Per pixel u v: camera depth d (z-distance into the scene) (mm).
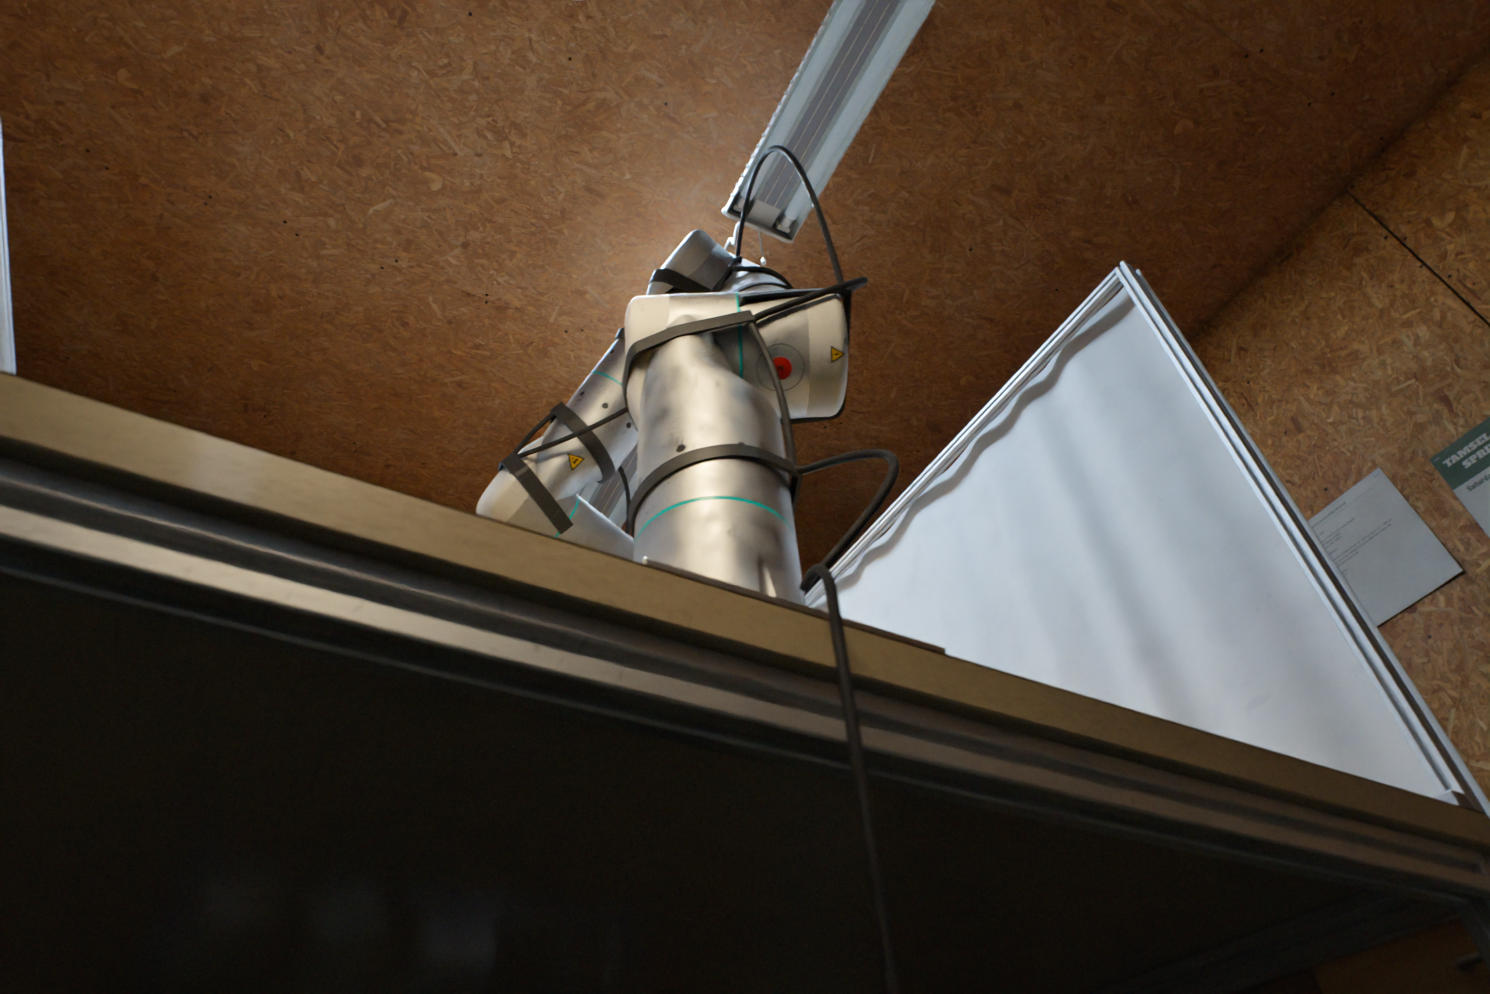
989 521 1532
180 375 2248
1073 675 1254
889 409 2426
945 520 1638
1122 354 1355
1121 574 1234
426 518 409
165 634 432
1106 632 1230
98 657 445
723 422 676
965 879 720
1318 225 2022
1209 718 1057
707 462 646
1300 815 628
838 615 463
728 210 1775
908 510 1752
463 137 1827
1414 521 1654
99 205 1899
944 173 1926
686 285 1136
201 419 2358
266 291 2077
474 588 410
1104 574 1253
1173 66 1769
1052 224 2026
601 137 1839
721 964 869
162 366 2224
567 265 2060
